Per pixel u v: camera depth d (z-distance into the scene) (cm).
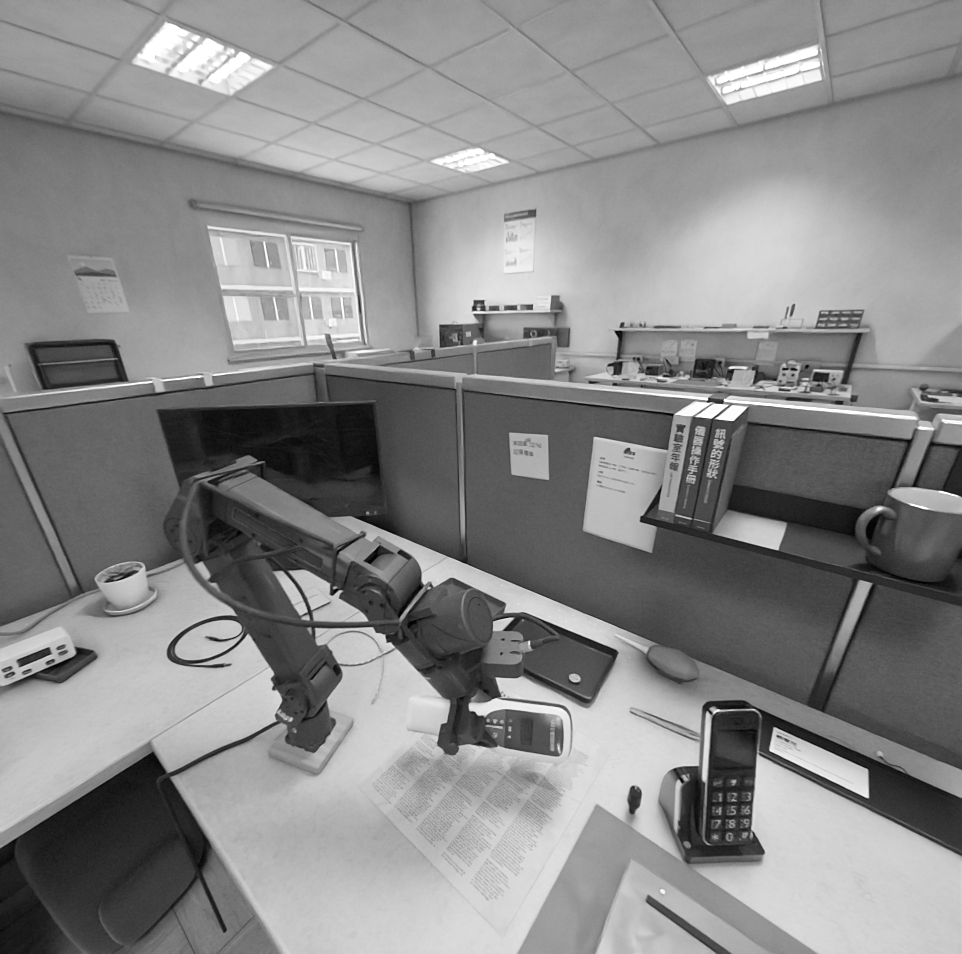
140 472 109.6
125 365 382.5
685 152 375.7
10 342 326.8
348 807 58.0
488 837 54.3
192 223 395.8
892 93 296.2
